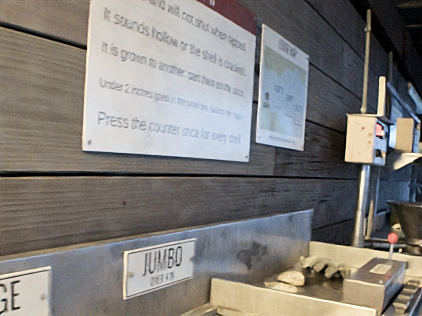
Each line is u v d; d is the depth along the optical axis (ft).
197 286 3.023
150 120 2.666
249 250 3.624
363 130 5.455
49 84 2.031
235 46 3.387
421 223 5.798
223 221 3.579
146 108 2.621
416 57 11.318
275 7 3.918
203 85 3.087
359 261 4.624
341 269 4.028
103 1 2.215
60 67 2.068
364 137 5.457
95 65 2.241
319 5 4.882
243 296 3.028
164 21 2.644
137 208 2.684
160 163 2.812
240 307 3.046
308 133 4.978
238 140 3.606
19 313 1.836
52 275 1.975
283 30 4.116
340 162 6.220
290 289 3.420
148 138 2.673
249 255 3.640
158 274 2.625
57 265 1.992
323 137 5.449
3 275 1.754
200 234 2.971
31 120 1.979
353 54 6.274
